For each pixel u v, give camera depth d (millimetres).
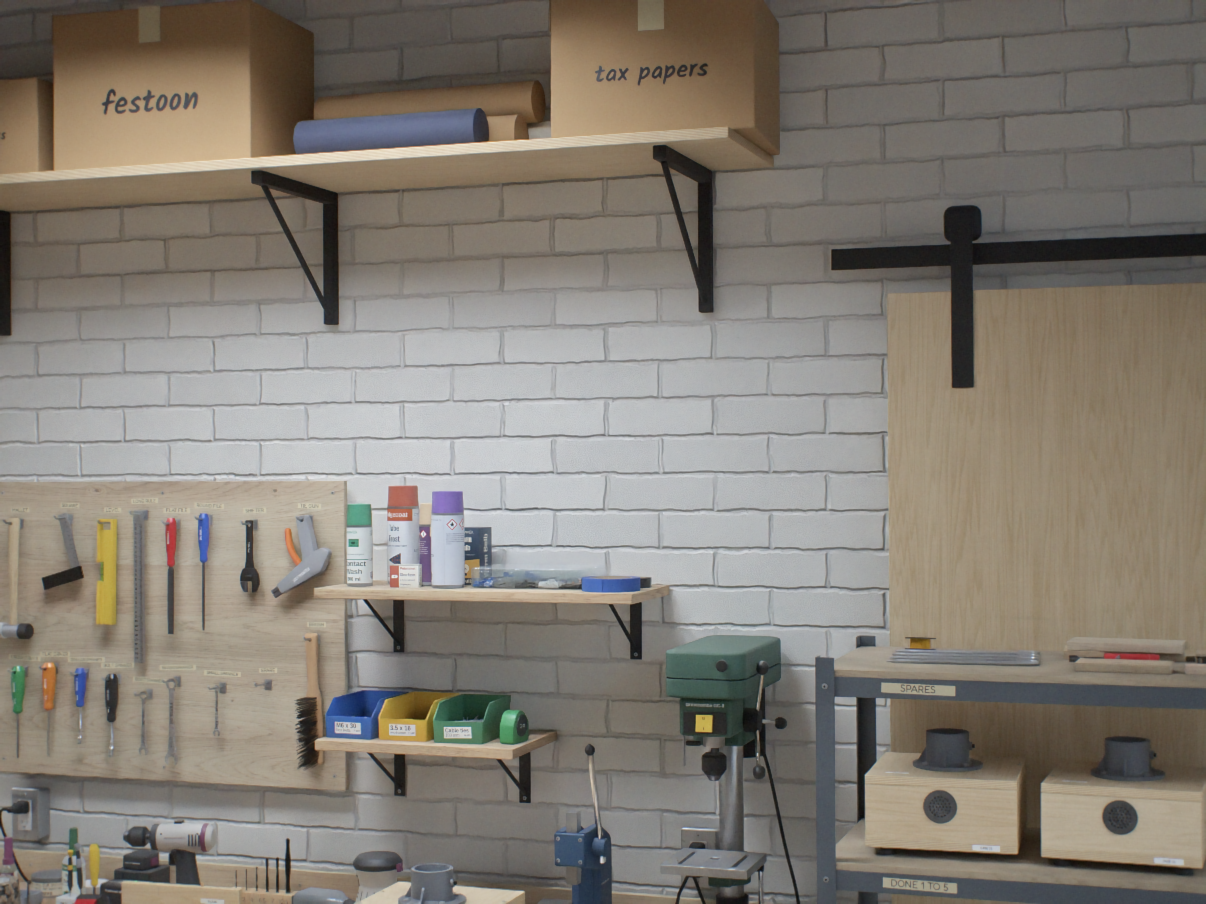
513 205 3786
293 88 3808
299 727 3823
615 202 3715
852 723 3560
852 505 3561
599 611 3724
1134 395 3326
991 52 3479
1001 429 3401
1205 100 3356
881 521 3543
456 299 3825
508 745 3561
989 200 3479
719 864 3322
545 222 3763
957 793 3064
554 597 3489
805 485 3590
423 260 3849
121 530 4040
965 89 3494
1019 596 3390
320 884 3868
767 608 3614
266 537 3927
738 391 3633
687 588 3665
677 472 3673
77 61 3726
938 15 3510
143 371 4063
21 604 4122
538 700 3765
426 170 3618
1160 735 3311
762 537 3617
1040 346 3379
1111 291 3339
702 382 3657
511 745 3561
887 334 3470
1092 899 2926
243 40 3624
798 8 3597
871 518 3549
